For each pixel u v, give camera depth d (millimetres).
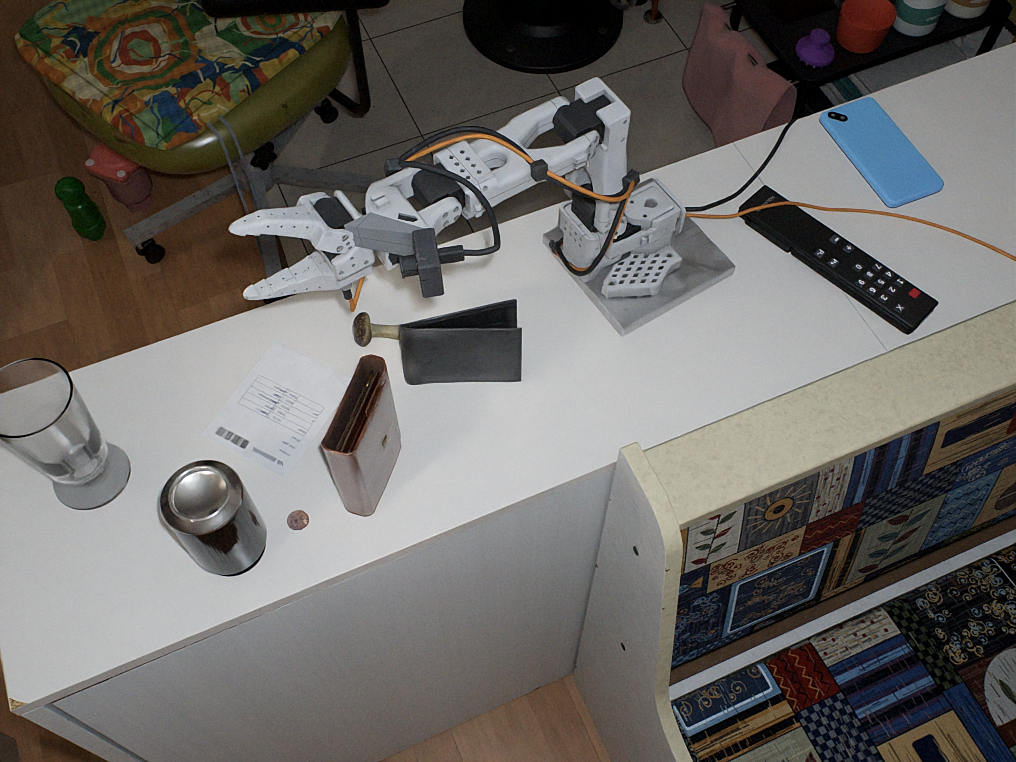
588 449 963
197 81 1612
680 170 1138
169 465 956
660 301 1030
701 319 1037
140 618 883
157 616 884
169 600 891
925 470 1053
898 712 1172
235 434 972
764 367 1008
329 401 989
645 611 1045
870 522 1092
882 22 1933
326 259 773
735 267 1070
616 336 1027
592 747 1586
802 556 1085
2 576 903
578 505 1017
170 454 962
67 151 2207
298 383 1000
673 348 1020
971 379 977
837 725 1166
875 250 1080
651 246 1028
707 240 1069
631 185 862
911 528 1151
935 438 1012
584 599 1312
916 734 1160
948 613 1232
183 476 823
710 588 1054
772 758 1150
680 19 2412
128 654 867
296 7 1496
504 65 2331
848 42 1912
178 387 998
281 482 947
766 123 1969
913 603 1241
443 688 1380
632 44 2371
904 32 1941
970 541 1448
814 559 1104
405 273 720
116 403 990
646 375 1004
